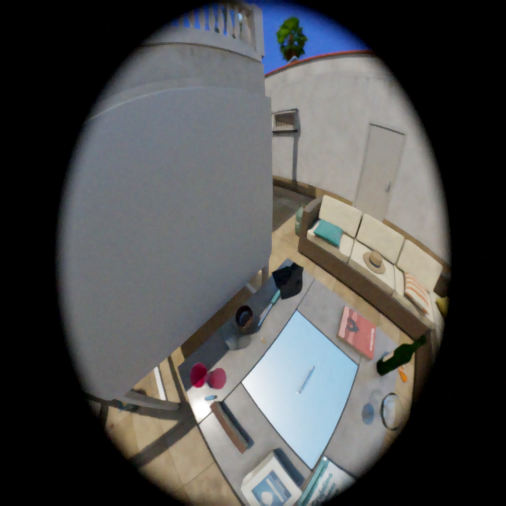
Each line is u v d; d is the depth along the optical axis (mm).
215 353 574
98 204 177
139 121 185
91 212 166
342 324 566
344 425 293
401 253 1019
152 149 241
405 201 1579
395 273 1061
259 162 537
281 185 4533
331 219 1760
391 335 945
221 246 566
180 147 296
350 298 1415
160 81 816
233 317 704
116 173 192
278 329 635
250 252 739
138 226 286
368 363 418
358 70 1172
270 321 670
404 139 1130
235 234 603
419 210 1335
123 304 302
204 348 591
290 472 230
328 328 592
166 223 353
